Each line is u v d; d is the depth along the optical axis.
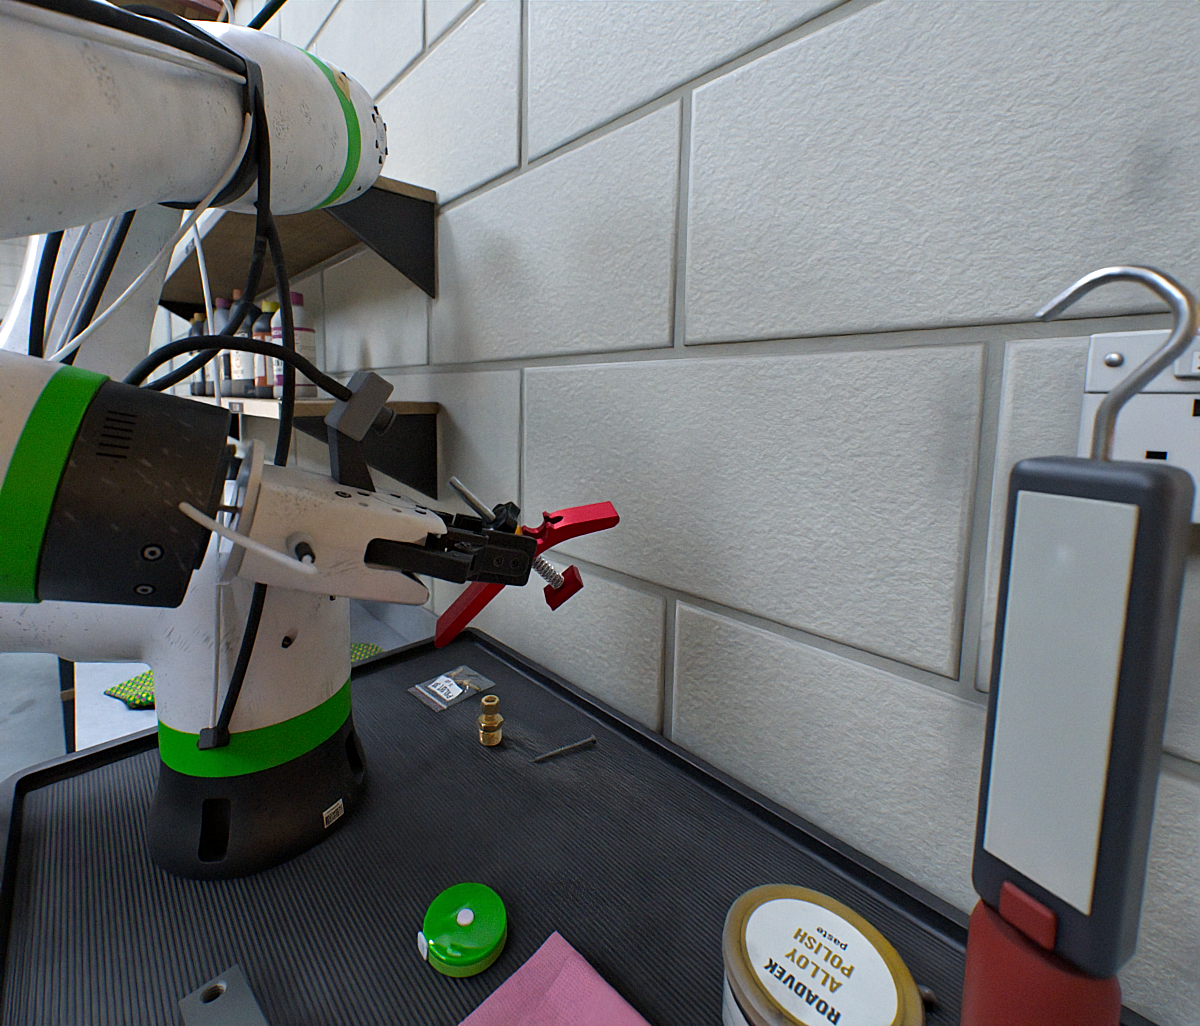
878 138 0.362
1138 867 0.180
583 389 0.584
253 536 0.247
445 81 0.750
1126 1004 0.298
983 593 0.335
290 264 1.155
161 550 0.225
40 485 0.201
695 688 0.499
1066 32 0.293
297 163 0.377
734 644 0.466
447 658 0.665
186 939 0.321
